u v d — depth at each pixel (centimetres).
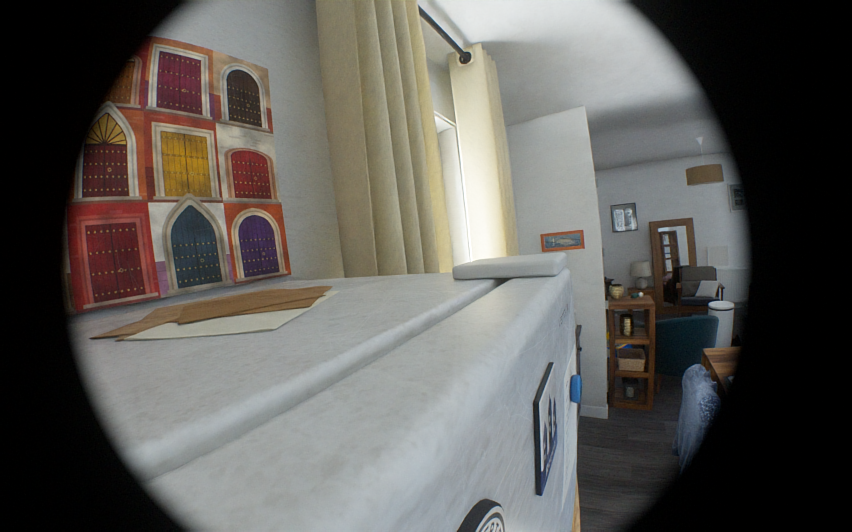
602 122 257.1
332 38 66.1
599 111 229.7
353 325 18.8
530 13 112.6
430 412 8.2
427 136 88.2
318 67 83.9
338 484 5.7
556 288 24.4
